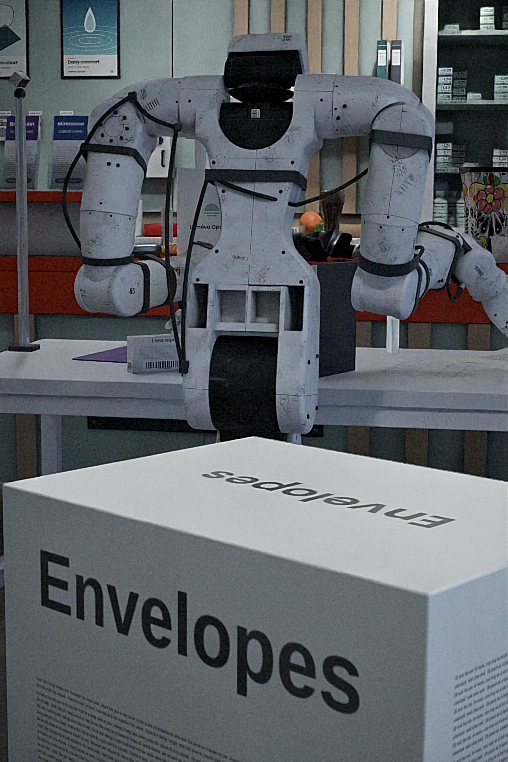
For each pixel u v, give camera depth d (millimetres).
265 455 473
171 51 5709
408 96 2040
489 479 435
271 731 351
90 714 404
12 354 3049
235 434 2131
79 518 398
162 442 3714
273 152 2060
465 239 2444
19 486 420
